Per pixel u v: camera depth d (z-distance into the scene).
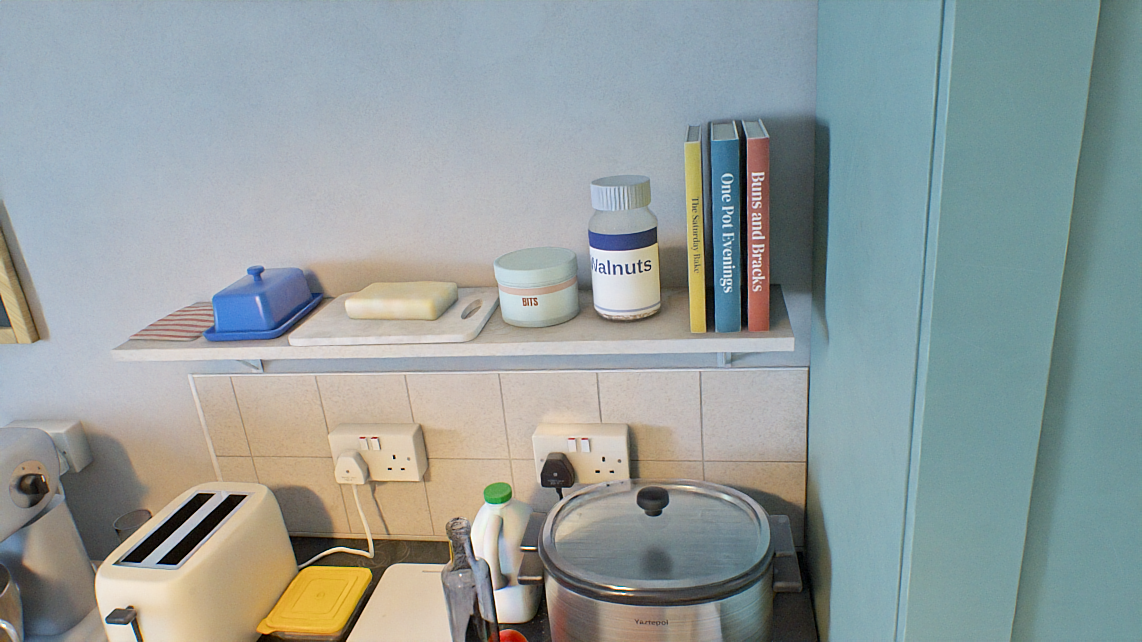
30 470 1.142
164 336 1.098
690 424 1.192
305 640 1.154
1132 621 0.559
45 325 1.335
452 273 1.174
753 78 1.005
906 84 0.532
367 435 1.247
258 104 1.127
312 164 1.147
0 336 1.333
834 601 0.933
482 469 1.285
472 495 1.308
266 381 1.292
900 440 0.574
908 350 0.544
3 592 1.061
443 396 1.246
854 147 0.734
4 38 1.155
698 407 1.180
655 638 0.928
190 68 1.124
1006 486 0.529
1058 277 0.474
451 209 1.137
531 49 1.037
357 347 1.016
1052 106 0.440
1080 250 0.474
